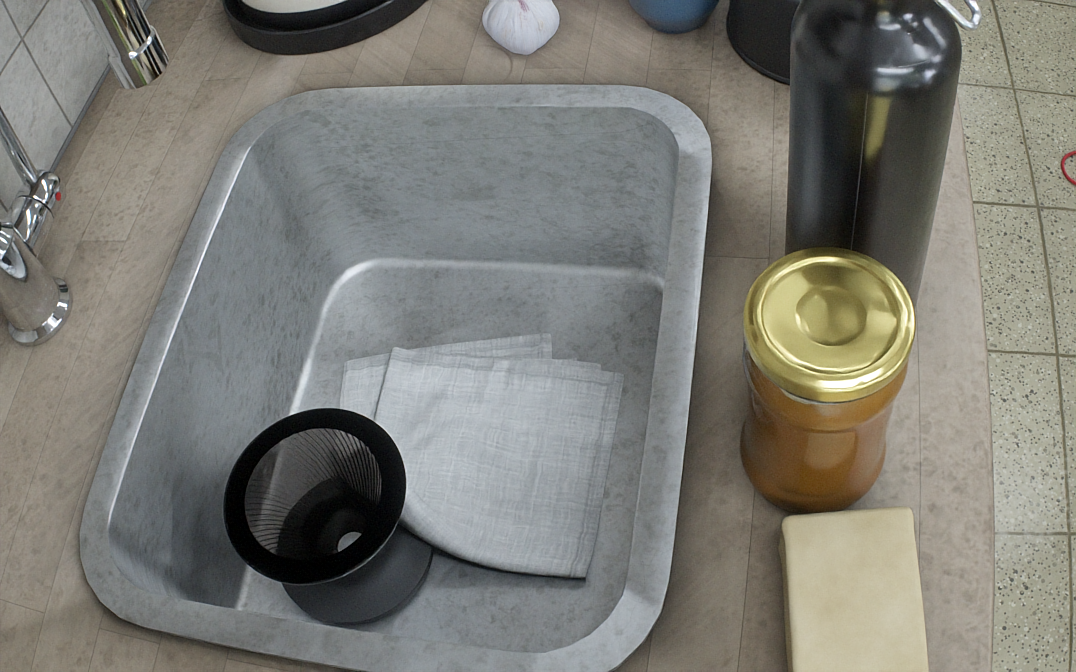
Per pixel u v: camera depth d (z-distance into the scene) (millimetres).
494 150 709
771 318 418
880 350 402
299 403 765
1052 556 1341
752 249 588
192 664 497
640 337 754
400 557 669
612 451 708
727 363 550
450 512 685
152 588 568
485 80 696
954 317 544
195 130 717
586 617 647
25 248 598
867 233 464
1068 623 1281
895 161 424
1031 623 1294
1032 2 1963
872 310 412
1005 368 1517
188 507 629
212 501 657
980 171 1731
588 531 677
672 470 518
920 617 428
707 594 483
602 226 754
